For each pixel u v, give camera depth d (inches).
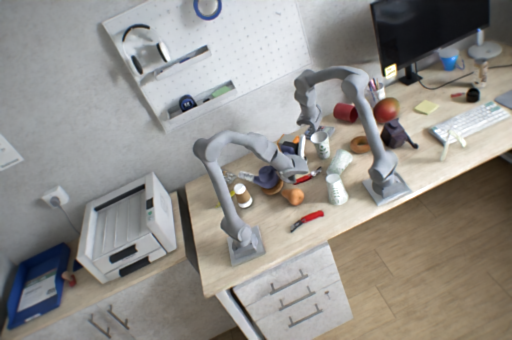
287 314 62.29
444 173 53.30
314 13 63.73
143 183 67.09
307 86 51.73
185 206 76.41
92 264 58.84
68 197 68.93
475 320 62.86
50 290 65.03
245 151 74.89
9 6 51.20
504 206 76.73
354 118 70.12
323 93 72.71
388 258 77.27
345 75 46.75
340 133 68.52
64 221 71.94
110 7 54.75
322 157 64.42
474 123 57.47
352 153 63.33
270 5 59.97
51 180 66.68
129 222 62.30
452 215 79.48
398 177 55.14
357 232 84.83
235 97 66.89
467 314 64.00
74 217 72.09
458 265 70.96
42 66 56.40
